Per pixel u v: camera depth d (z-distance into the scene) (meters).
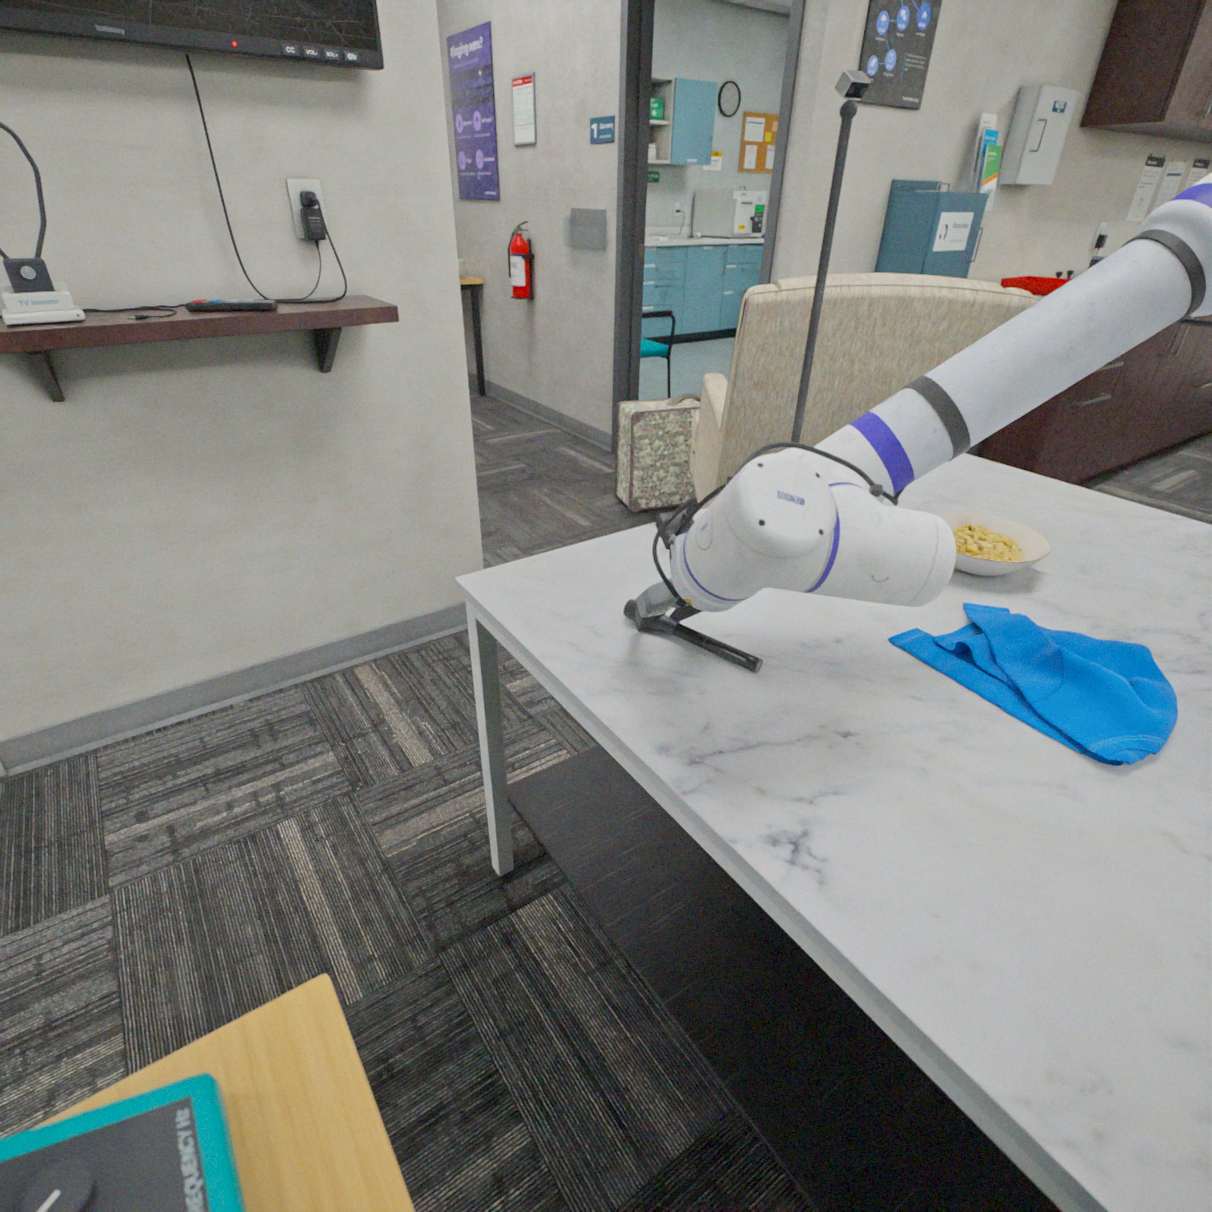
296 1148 0.380
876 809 0.693
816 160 2.378
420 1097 1.097
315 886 1.428
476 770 1.722
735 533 0.618
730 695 0.849
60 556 1.558
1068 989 0.537
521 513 3.118
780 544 0.597
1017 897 0.607
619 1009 1.219
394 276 1.702
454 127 4.288
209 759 1.743
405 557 2.052
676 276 6.372
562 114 3.420
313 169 1.515
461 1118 1.072
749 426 1.900
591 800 1.336
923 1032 0.509
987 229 2.954
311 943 1.319
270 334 1.604
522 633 0.963
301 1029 0.434
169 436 1.577
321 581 1.935
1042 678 0.859
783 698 0.845
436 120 1.608
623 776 1.392
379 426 1.840
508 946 1.319
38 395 1.416
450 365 1.878
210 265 1.484
